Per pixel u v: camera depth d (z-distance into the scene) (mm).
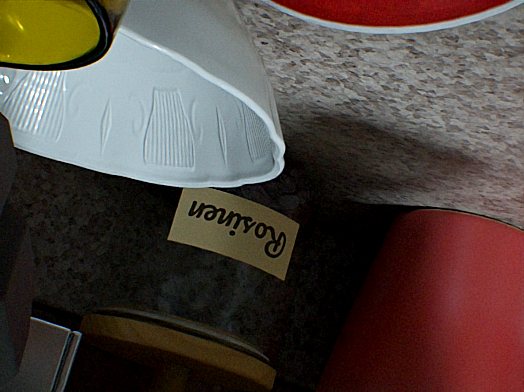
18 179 596
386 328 525
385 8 186
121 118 421
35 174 599
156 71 409
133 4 296
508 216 531
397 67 405
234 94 310
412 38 380
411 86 418
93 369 594
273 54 425
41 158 601
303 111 474
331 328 628
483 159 469
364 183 543
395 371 511
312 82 441
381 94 433
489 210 530
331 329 628
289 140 514
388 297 534
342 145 501
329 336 627
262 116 321
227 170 397
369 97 439
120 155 423
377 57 402
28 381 310
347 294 634
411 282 531
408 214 557
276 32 406
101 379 594
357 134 482
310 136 501
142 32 293
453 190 517
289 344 620
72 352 315
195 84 400
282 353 618
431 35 374
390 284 538
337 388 527
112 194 608
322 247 635
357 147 498
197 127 405
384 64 406
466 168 485
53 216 598
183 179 414
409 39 381
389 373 512
